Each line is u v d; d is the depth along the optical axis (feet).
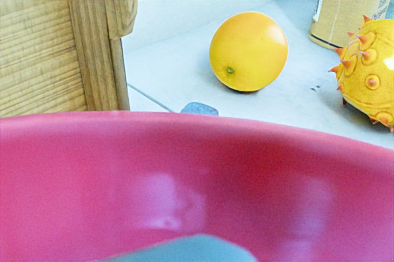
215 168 0.429
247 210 0.444
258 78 1.311
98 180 0.424
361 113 1.391
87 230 0.442
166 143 0.418
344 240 0.438
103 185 0.427
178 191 0.438
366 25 1.312
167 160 0.425
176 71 1.468
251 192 0.437
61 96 1.084
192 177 0.432
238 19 1.315
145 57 1.520
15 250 0.429
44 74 1.039
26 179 0.408
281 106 1.375
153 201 0.440
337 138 0.410
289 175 0.426
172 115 0.413
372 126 1.342
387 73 1.193
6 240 0.422
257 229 0.450
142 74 1.438
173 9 1.597
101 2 0.952
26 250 0.433
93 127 0.404
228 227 0.452
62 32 1.046
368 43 1.229
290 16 1.908
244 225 0.450
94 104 1.110
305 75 1.531
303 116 1.346
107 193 0.431
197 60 1.535
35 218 0.424
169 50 1.570
